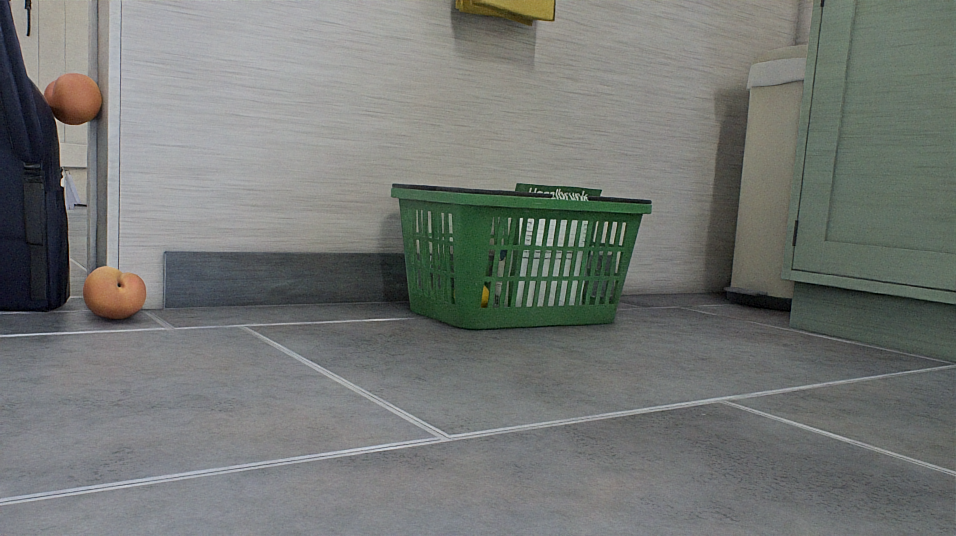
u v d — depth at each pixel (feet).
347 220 5.117
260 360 3.453
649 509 2.081
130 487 2.005
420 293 5.131
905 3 4.595
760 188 6.285
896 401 3.458
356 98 5.033
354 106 5.033
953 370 4.241
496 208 4.368
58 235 4.247
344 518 1.904
